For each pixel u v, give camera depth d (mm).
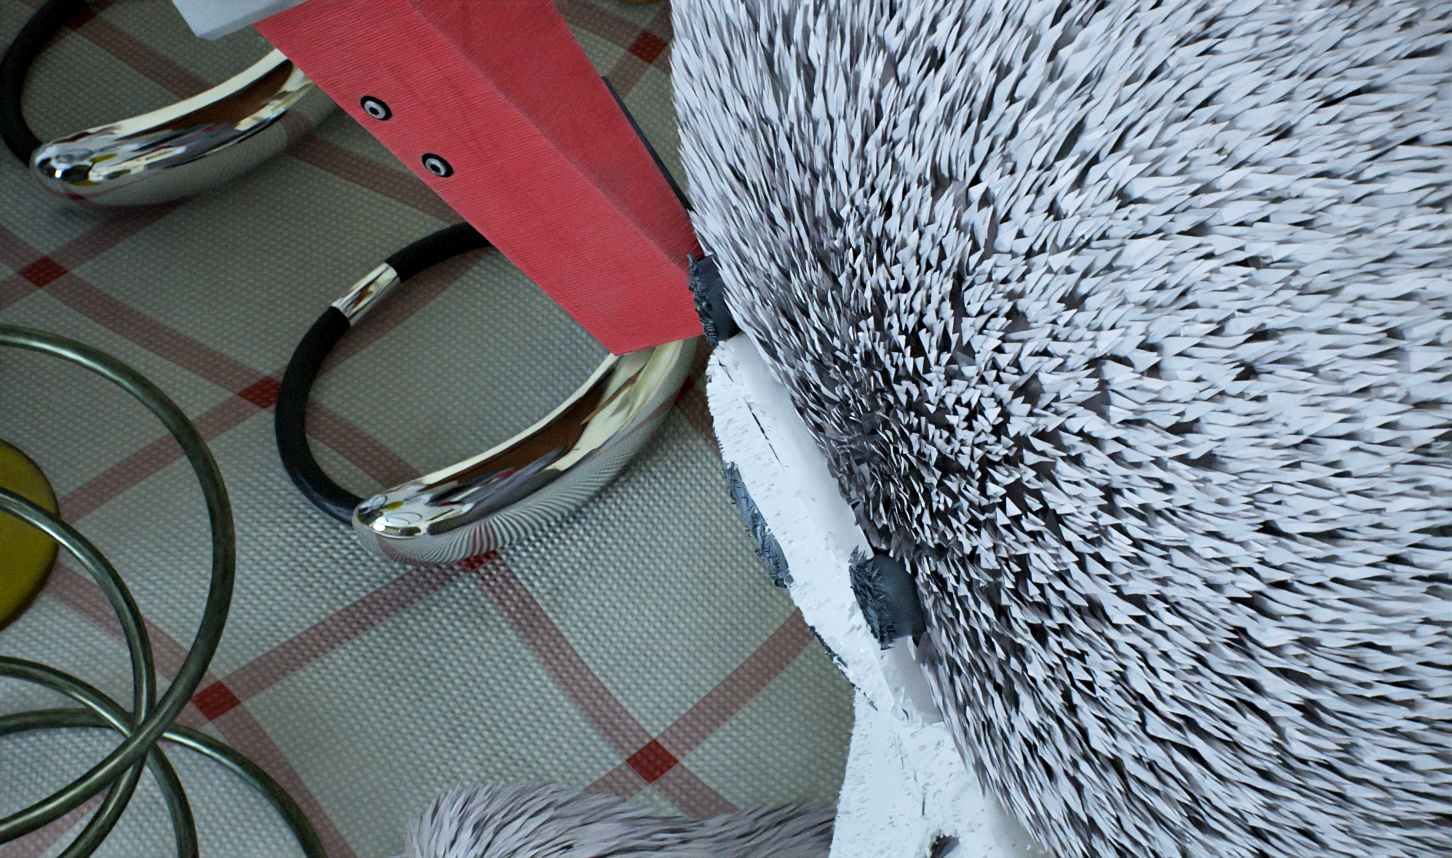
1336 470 364
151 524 696
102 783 543
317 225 738
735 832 576
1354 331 363
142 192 733
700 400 707
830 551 425
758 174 417
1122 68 375
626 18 768
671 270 472
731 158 425
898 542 408
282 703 671
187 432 576
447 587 684
